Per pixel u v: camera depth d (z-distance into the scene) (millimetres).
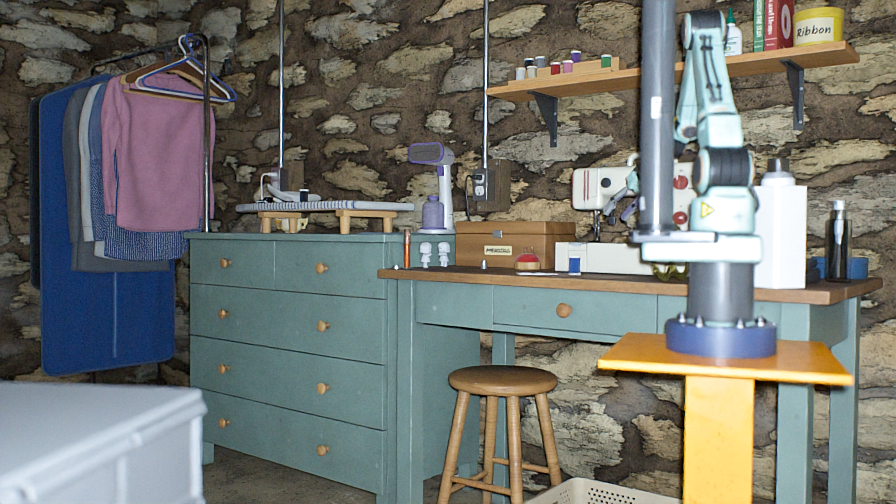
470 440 2465
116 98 2916
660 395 2186
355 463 2210
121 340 3353
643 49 1203
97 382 3581
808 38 1741
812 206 1910
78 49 3471
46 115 3080
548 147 2383
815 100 1916
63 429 655
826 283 1549
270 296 2440
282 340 2406
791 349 1234
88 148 2983
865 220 1833
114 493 673
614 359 1126
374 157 2872
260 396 2480
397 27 2799
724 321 1174
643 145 1203
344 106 2984
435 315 1957
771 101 1982
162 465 758
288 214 2704
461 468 2491
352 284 2206
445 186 2473
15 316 3291
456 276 1848
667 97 1186
